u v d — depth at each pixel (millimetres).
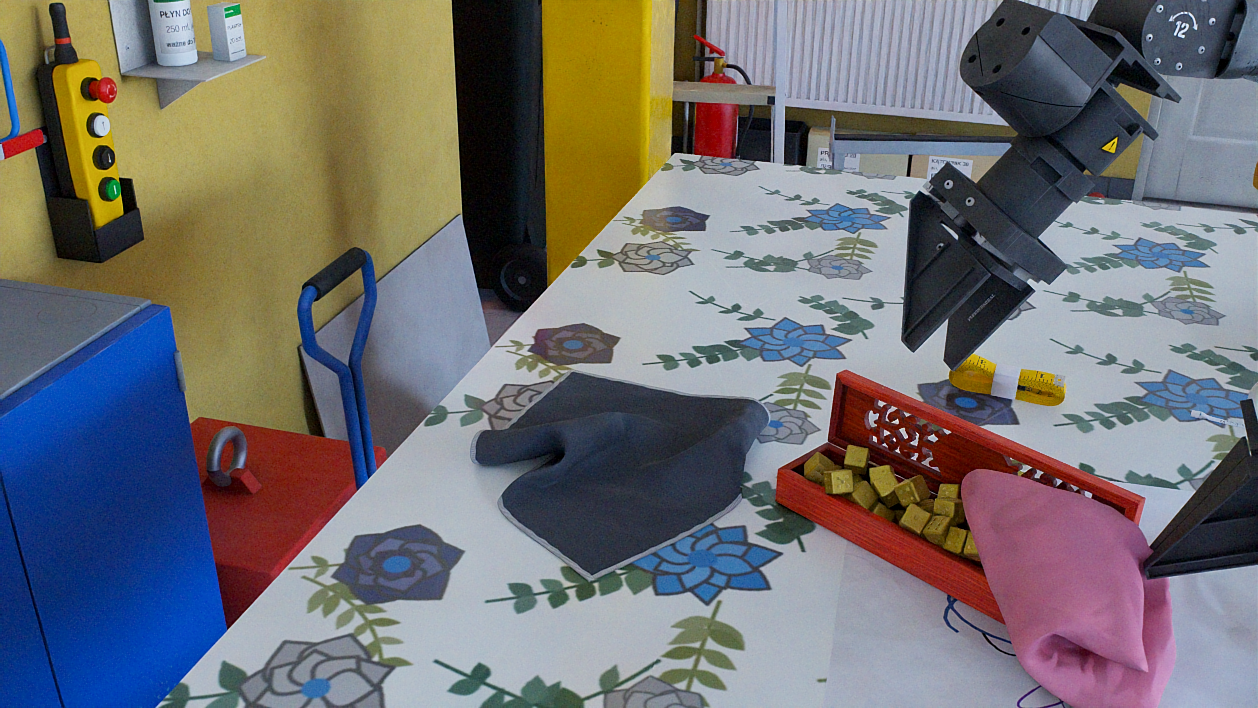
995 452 801
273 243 2029
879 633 747
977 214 772
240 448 1553
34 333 1097
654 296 1214
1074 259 1322
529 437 892
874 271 1282
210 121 1808
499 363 1075
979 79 742
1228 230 1415
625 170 1948
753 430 935
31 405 997
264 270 2013
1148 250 1351
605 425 914
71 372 1041
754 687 702
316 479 1568
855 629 750
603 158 1950
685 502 874
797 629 750
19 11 1406
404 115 2448
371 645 731
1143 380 1062
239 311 1955
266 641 732
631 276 1260
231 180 1883
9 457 980
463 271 2795
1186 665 721
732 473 887
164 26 1600
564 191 1994
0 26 1381
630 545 826
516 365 1072
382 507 866
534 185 3263
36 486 1016
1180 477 916
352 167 2264
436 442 949
